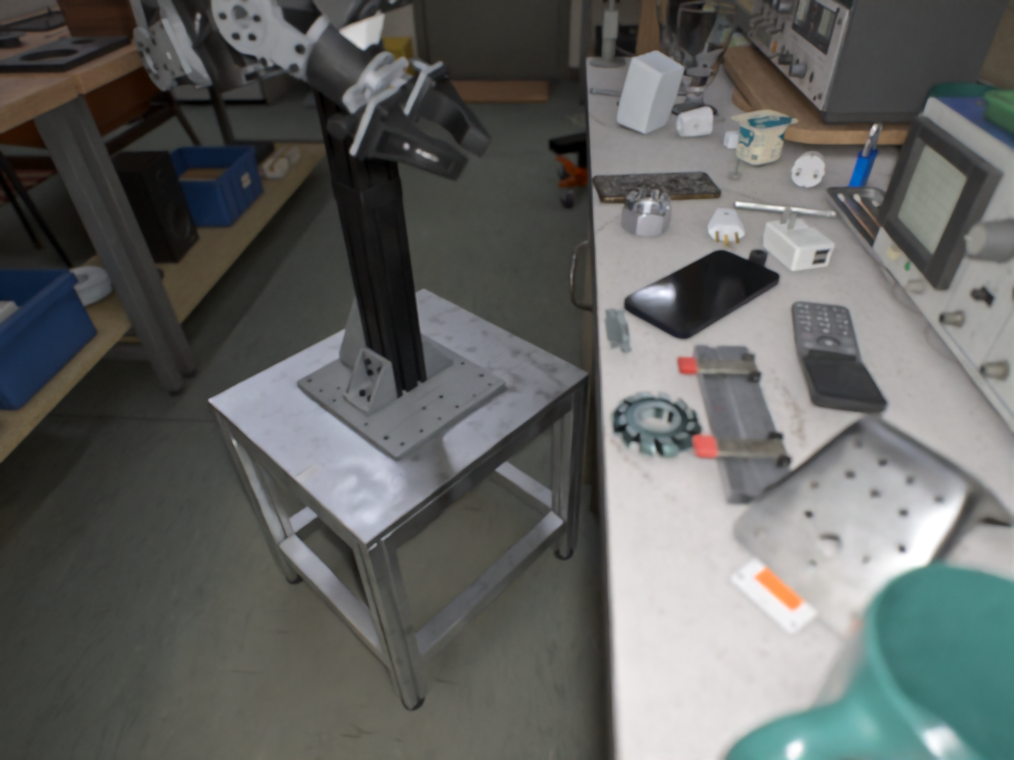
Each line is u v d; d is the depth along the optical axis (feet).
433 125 11.550
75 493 4.851
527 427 3.118
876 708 0.671
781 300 1.853
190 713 3.557
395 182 2.586
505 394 3.222
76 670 3.767
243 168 7.601
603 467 1.363
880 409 1.353
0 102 3.717
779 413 1.478
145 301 5.195
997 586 0.767
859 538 1.069
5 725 3.531
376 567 2.661
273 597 4.113
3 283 4.833
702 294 1.837
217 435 5.313
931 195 1.666
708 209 2.346
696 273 1.927
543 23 13.074
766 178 2.559
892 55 2.480
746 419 1.398
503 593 4.095
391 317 2.936
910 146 1.721
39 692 3.670
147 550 4.424
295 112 12.383
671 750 0.924
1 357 4.184
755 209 2.336
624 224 2.224
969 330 1.501
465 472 2.858
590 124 3.140
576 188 9.156
